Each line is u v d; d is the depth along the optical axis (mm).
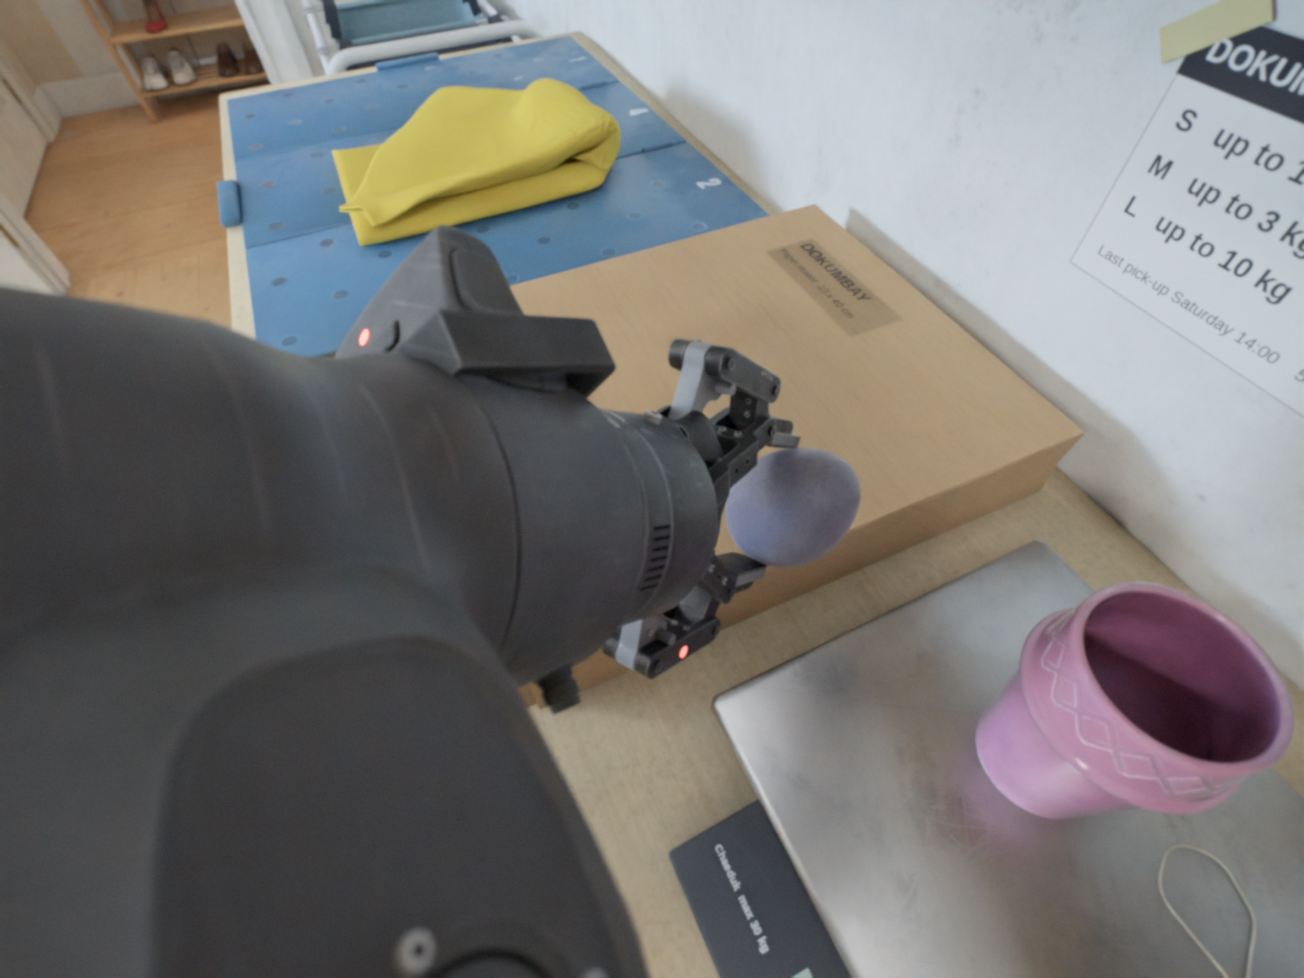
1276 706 234
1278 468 367
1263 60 313
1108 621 284
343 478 104
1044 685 261
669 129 859
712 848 327
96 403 80
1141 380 423
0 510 69
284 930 57
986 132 467
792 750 338
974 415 446
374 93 955
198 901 54
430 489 119
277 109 927
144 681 62
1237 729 251
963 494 430
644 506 180
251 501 89
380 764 71
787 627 424
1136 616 277
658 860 343
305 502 96
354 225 682
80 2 2614
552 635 146
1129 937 286
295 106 932
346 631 78
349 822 65
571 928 77
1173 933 286
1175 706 283
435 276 174
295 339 603
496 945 70
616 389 470
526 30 1160
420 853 68
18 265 1983
